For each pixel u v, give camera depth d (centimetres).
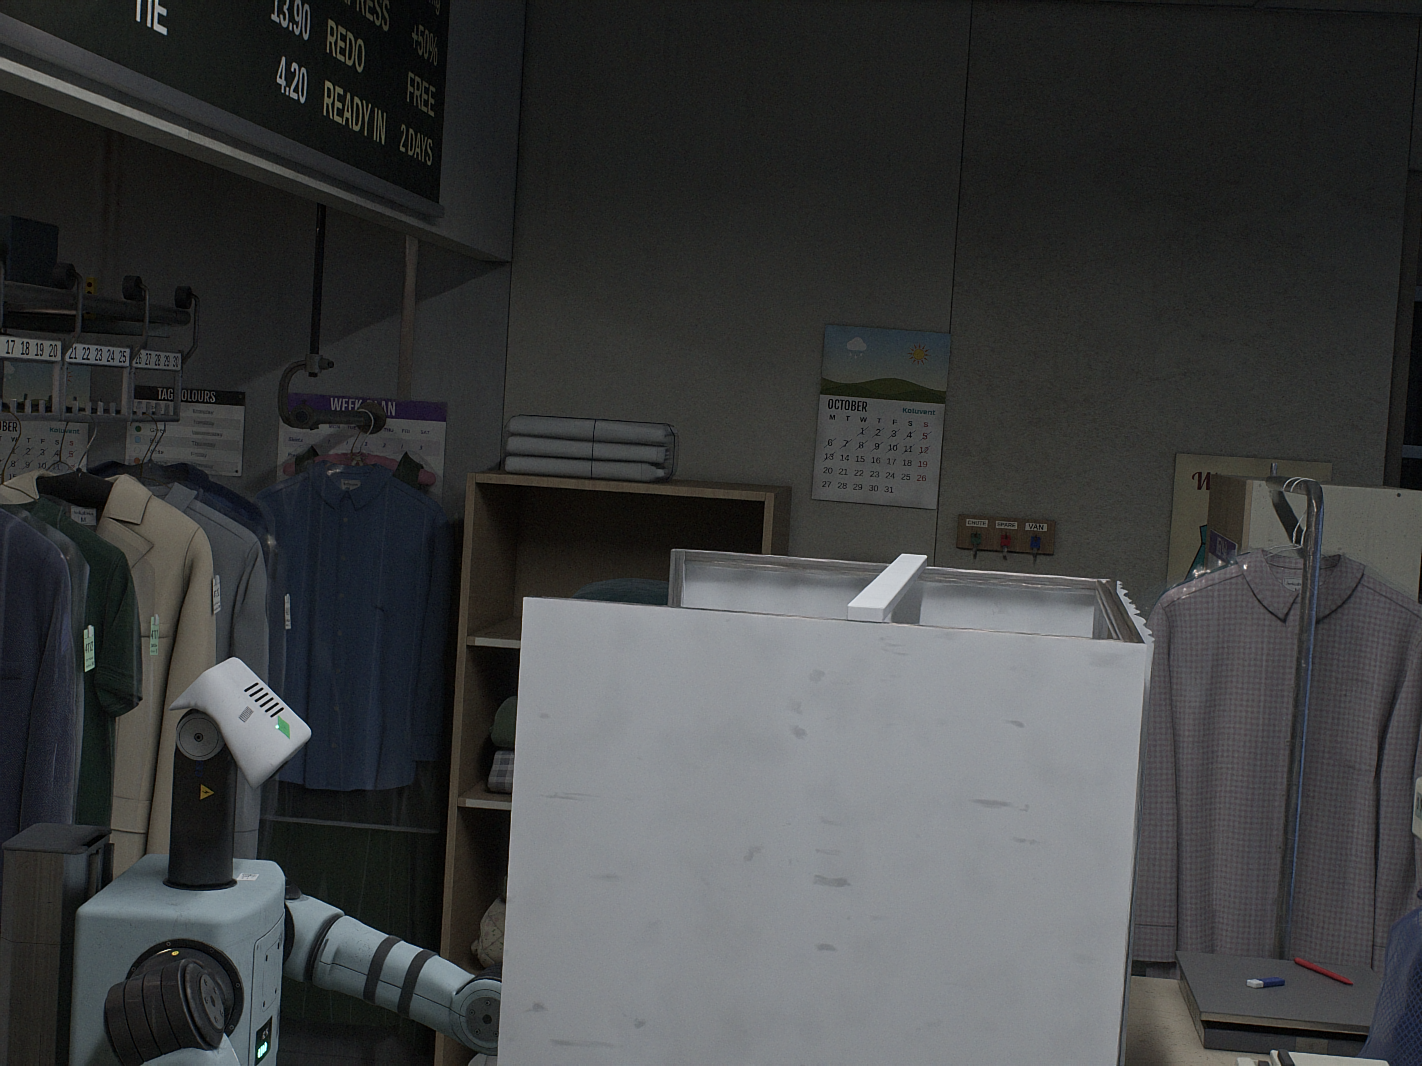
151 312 396.3
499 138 504.5
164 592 368.1
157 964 223.9
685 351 523.6
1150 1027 319.4
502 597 514.1
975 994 209.7
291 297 534.0
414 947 260.3
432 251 529.4
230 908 230.8
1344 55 502.9
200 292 536.5
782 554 503.6
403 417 532.0
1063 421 514.3
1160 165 508.8
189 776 239.2
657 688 212.7
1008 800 208.2
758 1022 212.1
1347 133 503.7
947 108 513.7
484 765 506.6
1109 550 514.5
